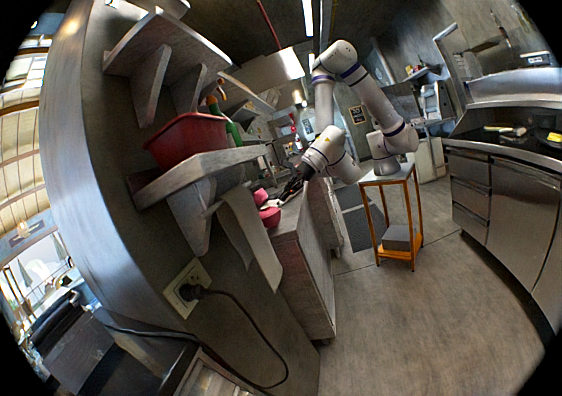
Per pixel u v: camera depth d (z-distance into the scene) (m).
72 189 0.218
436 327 0.644
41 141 0.228
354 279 1.369
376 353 0.708
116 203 0.221
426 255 1.200
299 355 0.622
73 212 0.242
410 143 0.871
